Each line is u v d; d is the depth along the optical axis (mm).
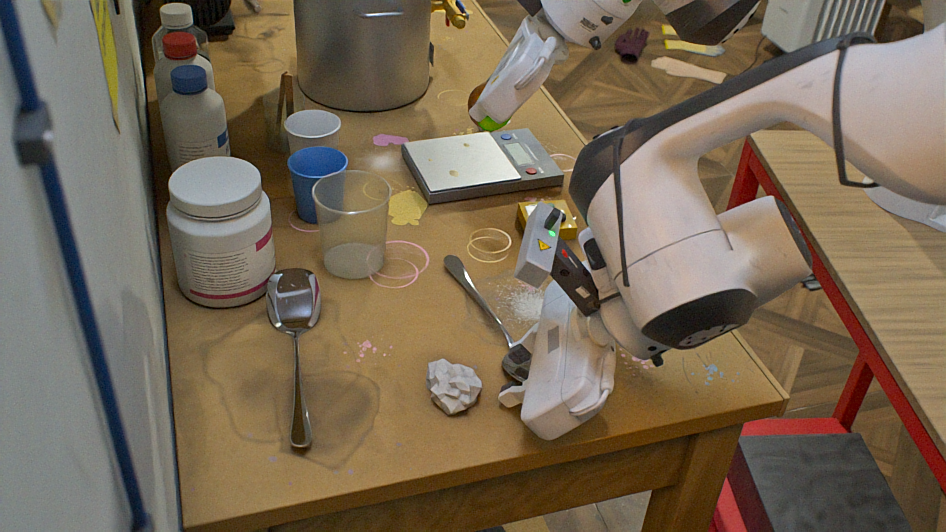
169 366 1002
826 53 609
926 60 551
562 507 1000
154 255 1030
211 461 843
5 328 262
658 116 704
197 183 961
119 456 438
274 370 940
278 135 1312
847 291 1172
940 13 1191
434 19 1669
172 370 932
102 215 559
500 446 877
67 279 373
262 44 1546
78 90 530
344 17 1286
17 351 273
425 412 906
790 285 765
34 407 285
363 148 1297
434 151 1259
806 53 620
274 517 813
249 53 1516
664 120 699
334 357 960
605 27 928
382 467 849
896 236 1271
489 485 936
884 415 2140
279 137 1308
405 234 1140
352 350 970
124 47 1050
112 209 627
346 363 954
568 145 1336
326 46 1321
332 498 822
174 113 1070
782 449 1706
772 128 3221
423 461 857
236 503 808
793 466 1675
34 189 341
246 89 1416
